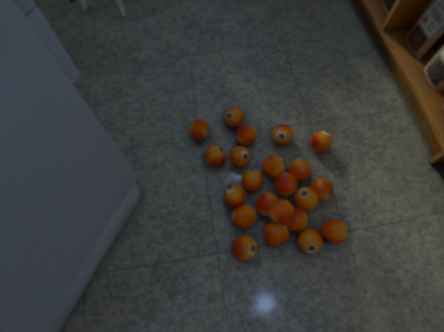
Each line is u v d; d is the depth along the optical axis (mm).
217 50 1346
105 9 1481
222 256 967
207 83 1267
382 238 985
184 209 1035
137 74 1292
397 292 912
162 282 936
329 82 1263
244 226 955
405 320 877
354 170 1091
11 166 482
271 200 964
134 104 1225
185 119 1192
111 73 1296
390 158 1110
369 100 1223
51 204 621
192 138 1155
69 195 668
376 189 1059
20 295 634
